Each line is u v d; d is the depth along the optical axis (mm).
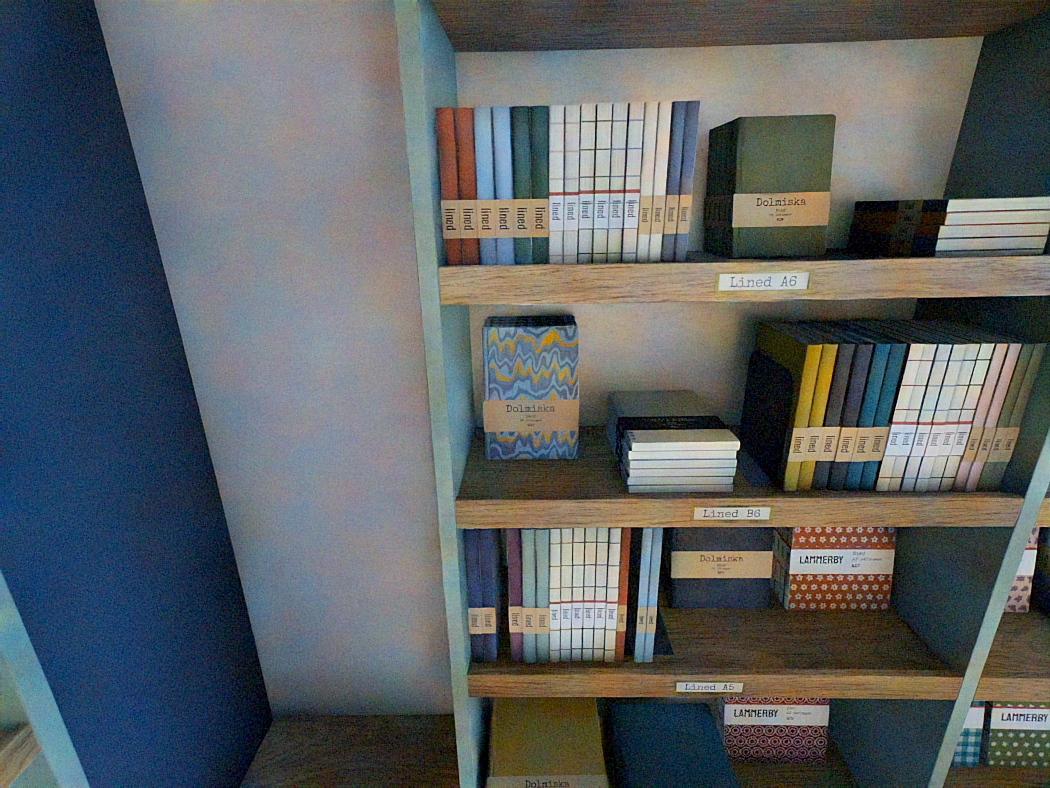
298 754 948
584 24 546
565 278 503
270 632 979
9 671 385
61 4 605
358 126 691
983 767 917
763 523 594
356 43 659
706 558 773
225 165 708
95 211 641
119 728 672
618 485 630
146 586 716
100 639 643
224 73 672
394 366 802
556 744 816
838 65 639
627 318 745
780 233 584
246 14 651
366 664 1004
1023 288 504
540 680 676
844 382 567
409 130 461
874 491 610
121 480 674
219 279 760
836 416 581
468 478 651
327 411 828
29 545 555
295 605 958
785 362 600
